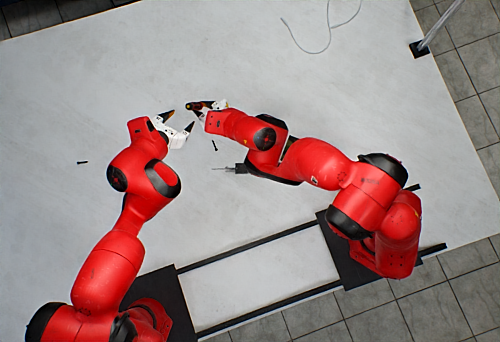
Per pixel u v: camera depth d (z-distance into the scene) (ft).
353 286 5.378
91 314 3.069
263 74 5.915
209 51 5.964
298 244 5.541
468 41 9.148
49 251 5.509
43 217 5.578
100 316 3.087
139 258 3.322
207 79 5.898
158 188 3.760
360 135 5.783
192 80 5.894
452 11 5.015
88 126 5.777
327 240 5.467
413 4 9.278
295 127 5.796
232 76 5.908
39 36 5.975
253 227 5.573
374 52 5.976
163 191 3.773
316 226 5.581
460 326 8.221
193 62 5.936
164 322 5.250
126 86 5.872
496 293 8.324
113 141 5.746
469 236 5.576
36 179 5.657
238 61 5.943
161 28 6.012
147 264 5.488
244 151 5.737
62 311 3.143
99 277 3.064
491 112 8.902
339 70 5.931
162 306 5.312
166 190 3.780
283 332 8.173
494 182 8.669
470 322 8.235
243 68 5.927
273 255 5.516
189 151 5.732
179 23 6.026
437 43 9.139
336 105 5.850
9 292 5.427
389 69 5.937
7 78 5.875
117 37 5.984
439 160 5.734
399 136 5.784
